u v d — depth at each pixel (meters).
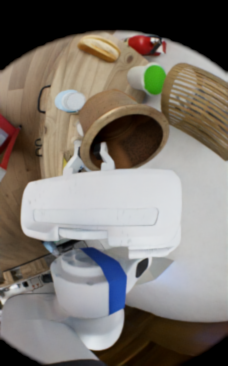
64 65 0.081
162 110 0.154
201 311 0.291
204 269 0.327
